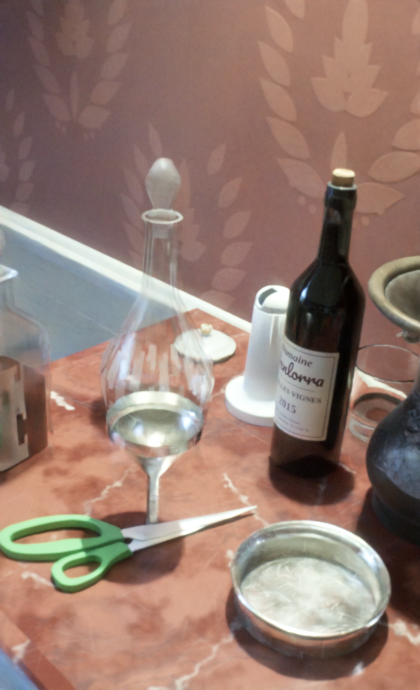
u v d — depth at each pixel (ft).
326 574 2.166
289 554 2.235
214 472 2.588
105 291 4.390
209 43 3.290
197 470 2.593
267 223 3.354
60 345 4.926
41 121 4.375
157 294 3.971
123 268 4.152
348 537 2.172
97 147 4.066
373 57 2.740
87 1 3.787
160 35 3.489
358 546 2.148
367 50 2.749
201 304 3.784
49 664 1.851
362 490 2.533
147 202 3.898
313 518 2.398
